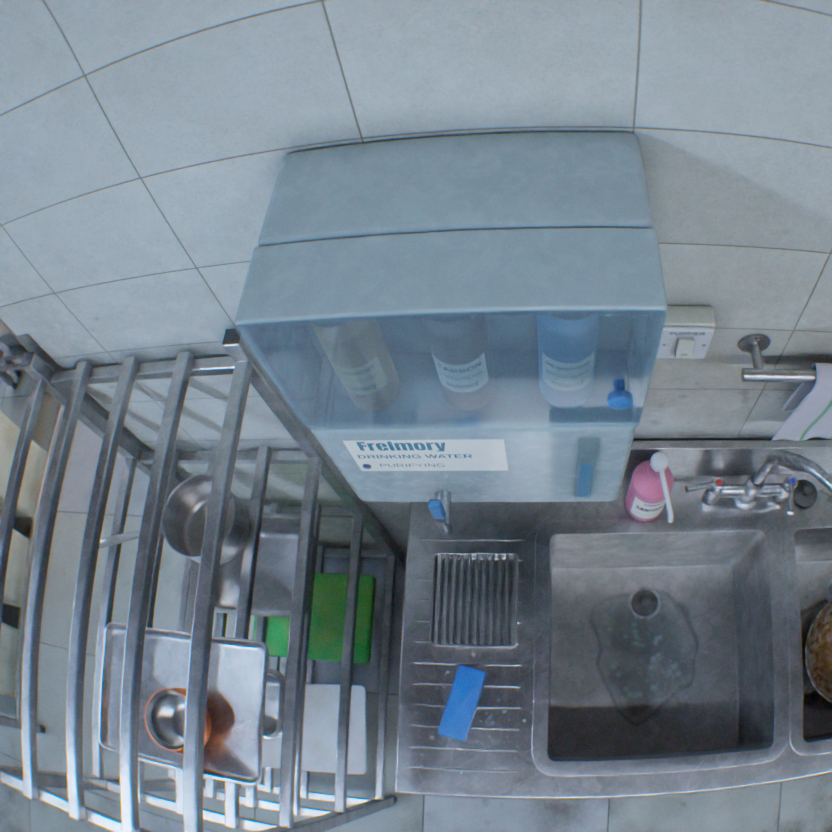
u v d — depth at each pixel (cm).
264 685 124.2
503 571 146.0
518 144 67.8
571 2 52.8
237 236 86.0
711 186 74.8
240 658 128.6
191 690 87.5
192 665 89.0
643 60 58.8
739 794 193.2
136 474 262.0
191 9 50.7
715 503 147.8
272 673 154.5
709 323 95.7
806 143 65.6
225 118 66.3
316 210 66.7
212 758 120.4
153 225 82.5
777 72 56.9
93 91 58.2
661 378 117.9
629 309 58.5
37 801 205.2
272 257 64.7
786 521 144.2
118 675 128.6
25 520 259.3
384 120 68.2
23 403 285.9
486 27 56.4
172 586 241.2
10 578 220.1
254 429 143.1
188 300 99.4
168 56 56.2
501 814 199.9
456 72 62.0
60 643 234.7
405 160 68.3
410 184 66.7
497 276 60.8
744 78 58.7
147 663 129.3
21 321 101.7
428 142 69.2
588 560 168.6
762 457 140.3
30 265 87.2
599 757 148.5
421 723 135.1
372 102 65.8
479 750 131.8
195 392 127.9
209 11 51.5
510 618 141.8
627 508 147.2
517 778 128.7
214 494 99.3
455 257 62.2
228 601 172.9
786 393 120.1
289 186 68.7
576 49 58.4
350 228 65.0
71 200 75.3
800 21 49.4
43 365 113.2
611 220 62.5
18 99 55.6
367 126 69.0
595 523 148.7
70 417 108.6
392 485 99.1
